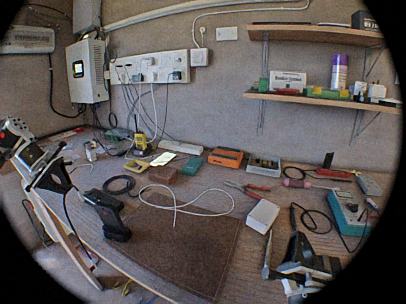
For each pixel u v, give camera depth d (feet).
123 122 3.826
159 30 2.811
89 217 1.384
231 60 2.457
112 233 1.141
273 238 1.185
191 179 2.114
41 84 3.257
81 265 2.119
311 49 1.935
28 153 0.891
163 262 1.014
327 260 0.753
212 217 1.465
